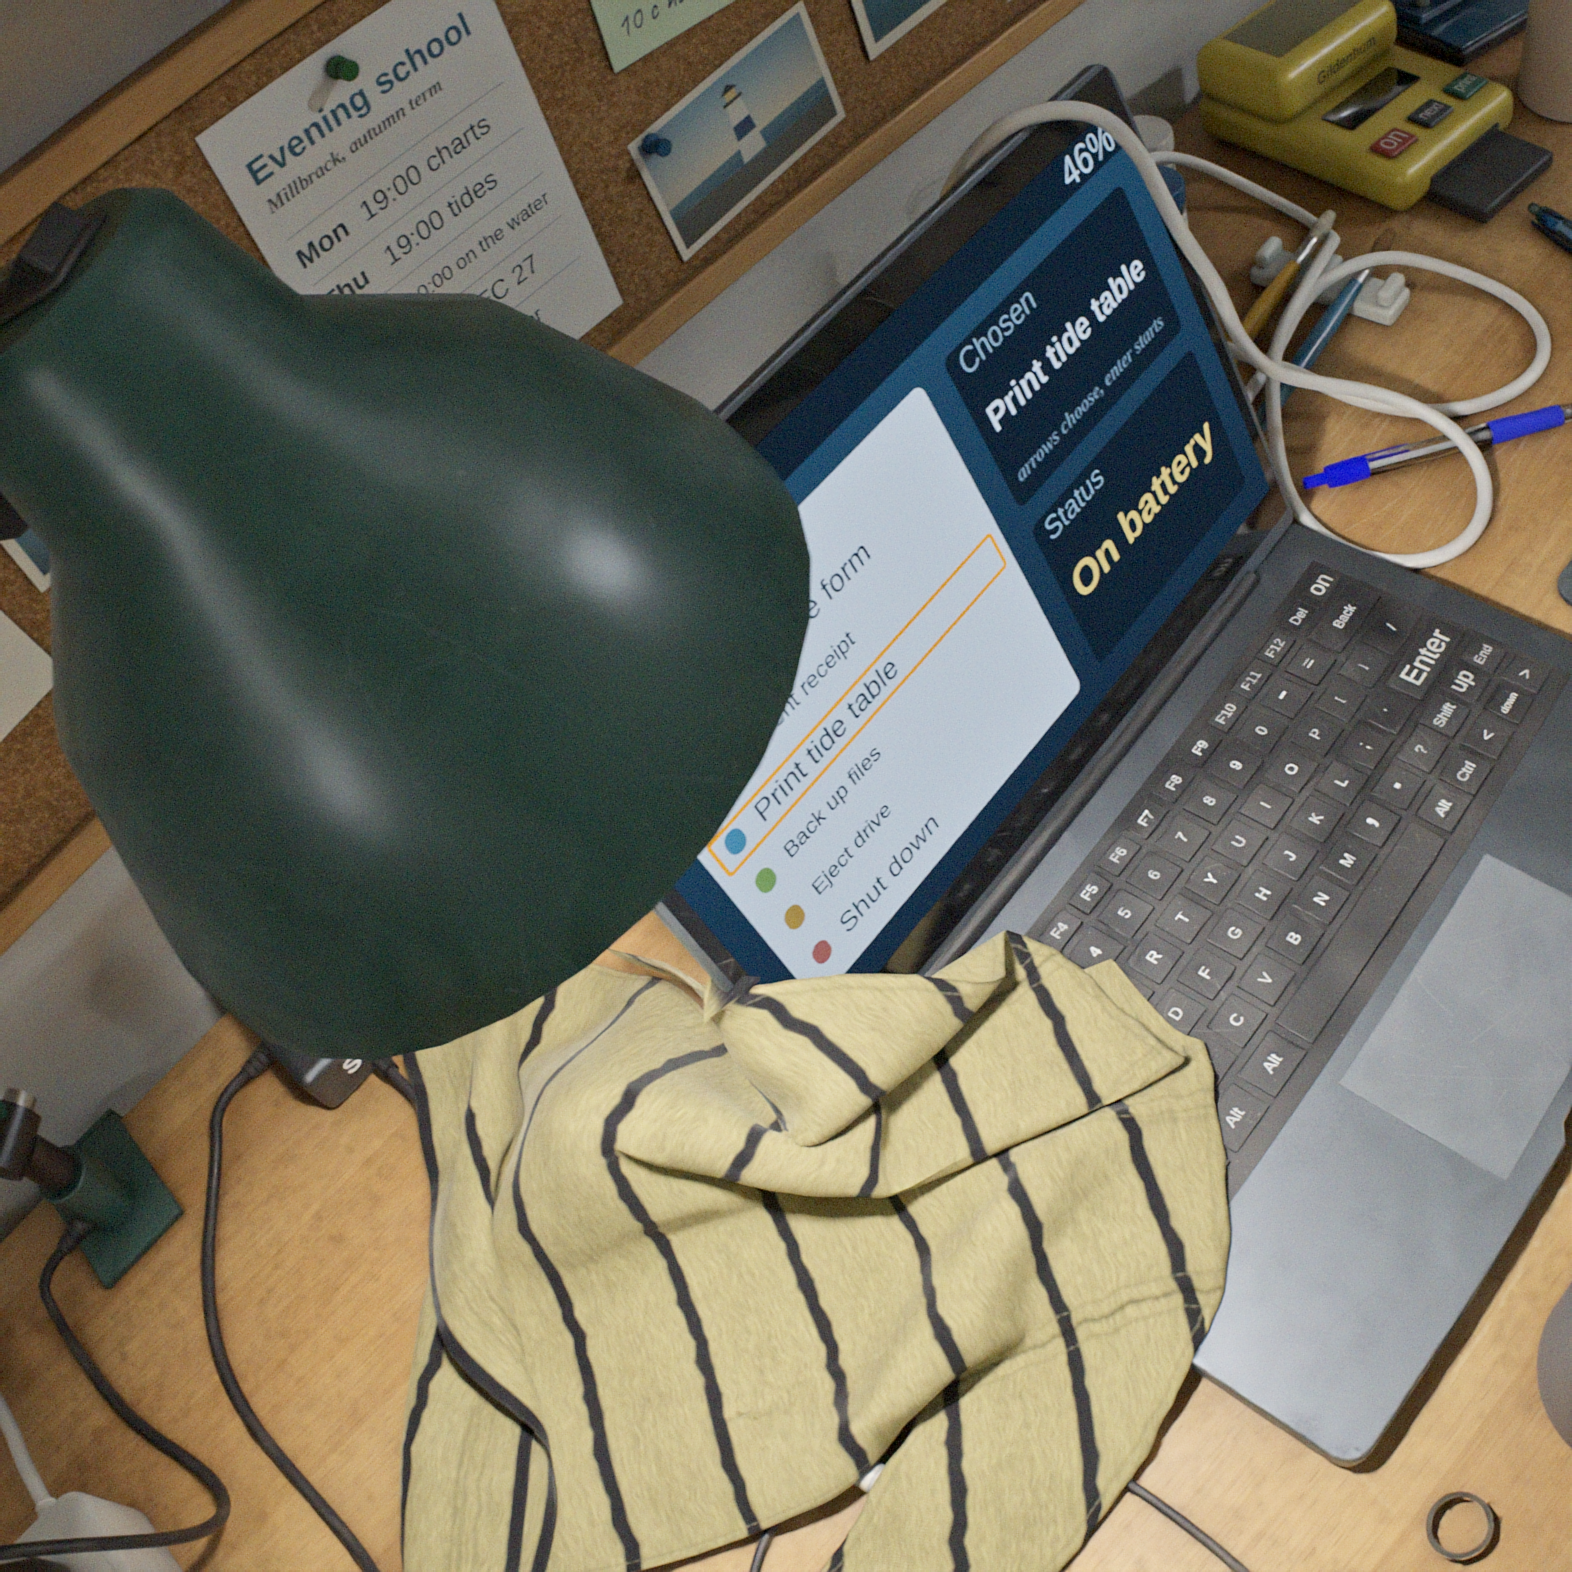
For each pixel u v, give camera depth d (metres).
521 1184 0.509
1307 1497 0.424
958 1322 0.462
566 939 0.208
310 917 0.204
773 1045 0.494
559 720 0.199
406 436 0.195
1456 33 0.794
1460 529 0.613
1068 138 0.493
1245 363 0.702
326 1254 0.565
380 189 0.527
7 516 0.207
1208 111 0.789
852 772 0.500
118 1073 0.650
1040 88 0.773
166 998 0.652
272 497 0.189
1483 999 0.486
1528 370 0.644
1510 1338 0.433
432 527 0.192
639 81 0.583
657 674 0.206
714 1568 0.461
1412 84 0.749
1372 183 0.728
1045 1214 0.474
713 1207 0.514
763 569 0.222
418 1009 0.211
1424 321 0.687
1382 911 0.514
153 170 0.463
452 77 0.523
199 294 0.183
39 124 0.437
